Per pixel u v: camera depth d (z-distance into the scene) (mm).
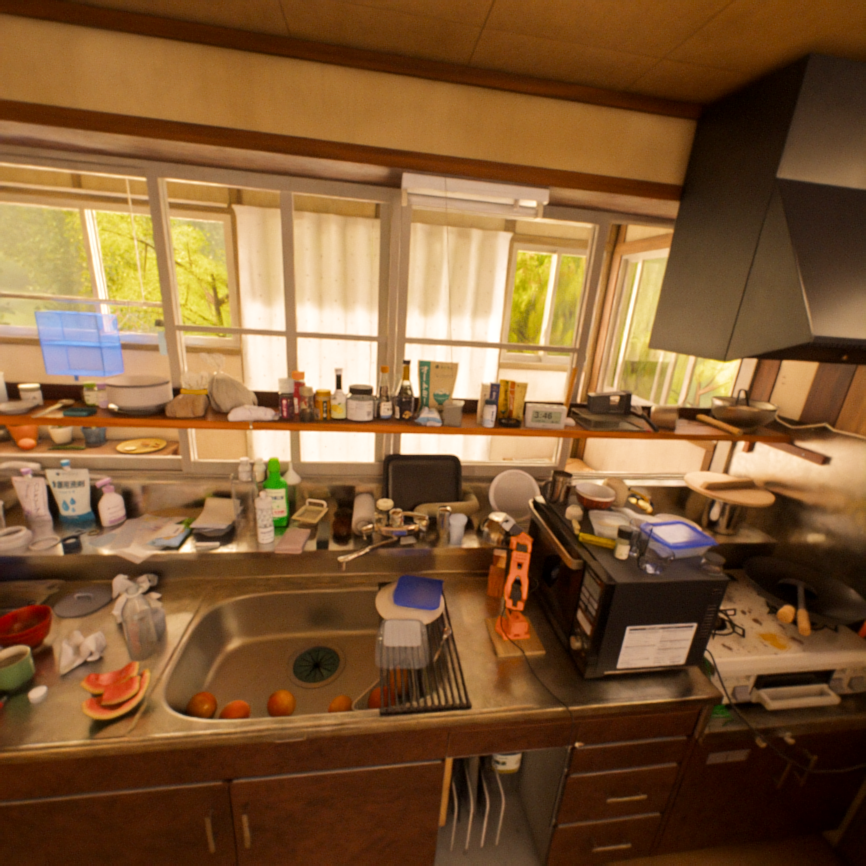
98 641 1169
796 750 1361
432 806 1202
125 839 1078
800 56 1038
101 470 1700
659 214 1592
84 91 1106
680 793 1348
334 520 1723
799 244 1024
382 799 1164
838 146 1061
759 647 1354
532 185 1336
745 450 1953
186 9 1029
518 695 1137
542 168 1311
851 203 1084
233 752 1035
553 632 1369
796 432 1743
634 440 2811
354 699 1296
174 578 1477
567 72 1181
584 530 1345
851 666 1346
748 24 940
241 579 1505
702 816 1407
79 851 1069
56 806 1012
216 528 1558
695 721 1244
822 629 1453
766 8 889
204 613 1344
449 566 1622
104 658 1153
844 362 1453
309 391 1442
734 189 1186
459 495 1805
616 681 1203
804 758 1382
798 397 1740
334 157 1226
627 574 1132
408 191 1377
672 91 1240
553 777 1313
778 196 1056
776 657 1316
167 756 1011
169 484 1655
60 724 976
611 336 3158
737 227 1173
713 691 1186
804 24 928
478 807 1535
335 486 1756
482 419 1608
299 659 1431
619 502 1509
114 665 1135
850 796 1496
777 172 1061
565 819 1308
